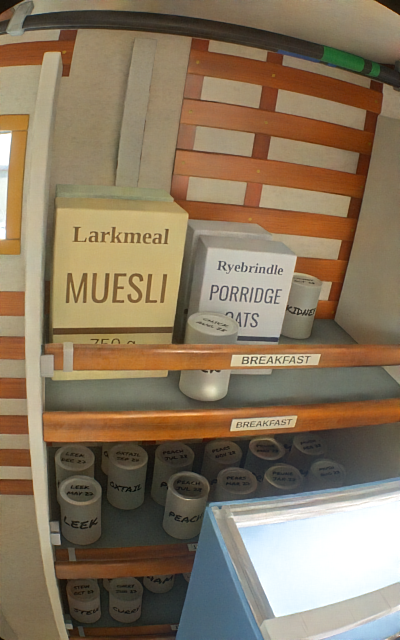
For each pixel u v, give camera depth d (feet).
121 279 2.322
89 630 3.097
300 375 2.837
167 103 2.794
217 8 2.024
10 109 2.567
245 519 1.757
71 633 3.022
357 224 3.363
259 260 2.487
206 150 2.983
